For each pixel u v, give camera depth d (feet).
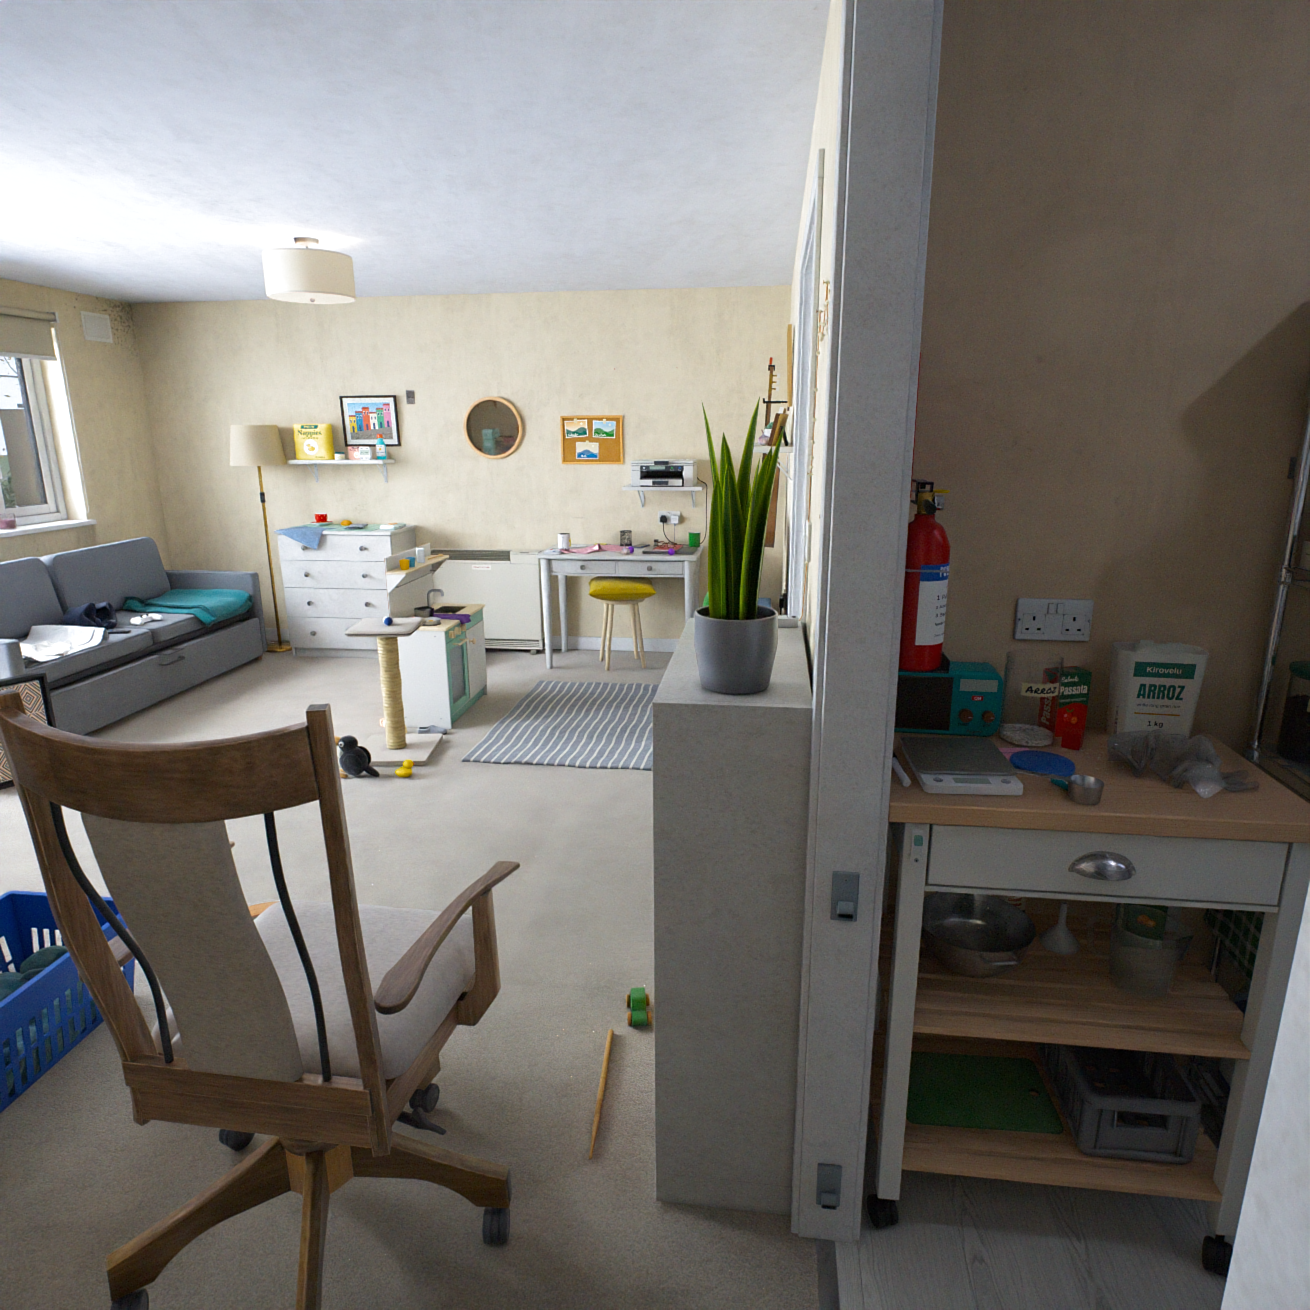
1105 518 5.509
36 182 9.733
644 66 6.705
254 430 18.330
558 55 6.496
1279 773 5.768
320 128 8.042
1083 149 5.018
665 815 4.951
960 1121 5.544
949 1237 5.393
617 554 17.415
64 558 15.988
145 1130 6.256
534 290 17.648
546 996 7.700
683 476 17.396
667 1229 5.459
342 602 18.686
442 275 15.842
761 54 6.502
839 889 4.734
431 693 14.430
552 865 10.001
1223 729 5.744
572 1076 6.750
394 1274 5.180
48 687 12.477
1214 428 5.296
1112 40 4.867
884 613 4.347
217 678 17.595
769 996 5.160
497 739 13.967
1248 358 5.176
